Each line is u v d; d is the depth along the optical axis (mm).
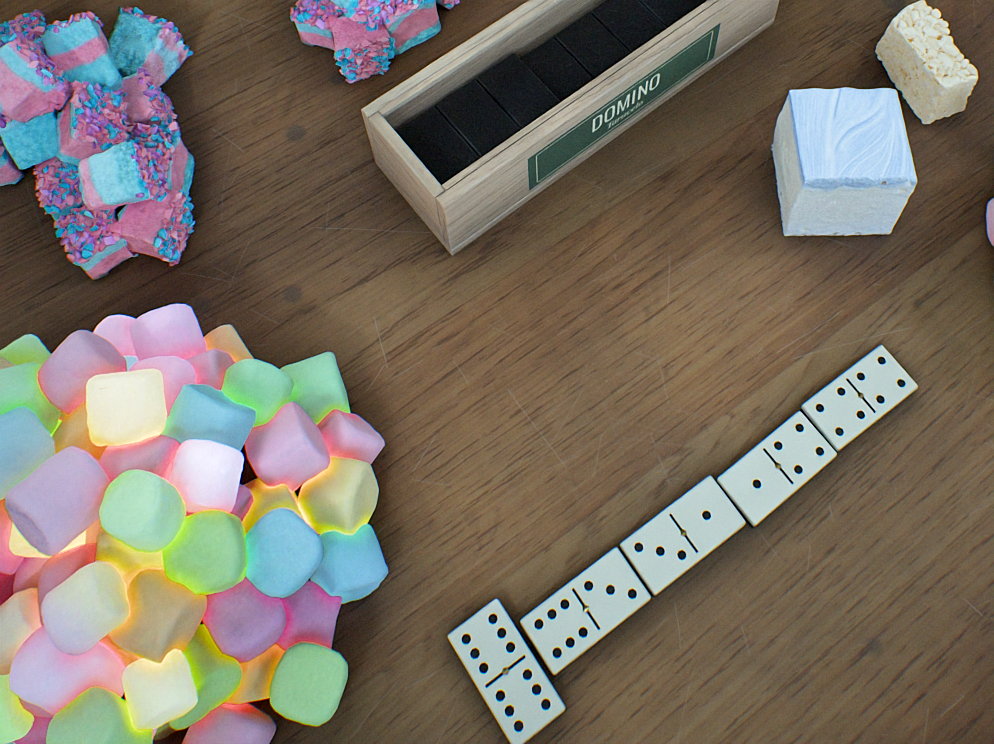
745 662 450
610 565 460
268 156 565
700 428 497
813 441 487
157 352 467
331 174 560
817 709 441
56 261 535
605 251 541
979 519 479
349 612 457
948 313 526
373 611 458
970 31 609
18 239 540
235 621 411
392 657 449
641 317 524
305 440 440
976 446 495
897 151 511
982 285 534
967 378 510
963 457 492
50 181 525
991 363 514
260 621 413
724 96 586
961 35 608
